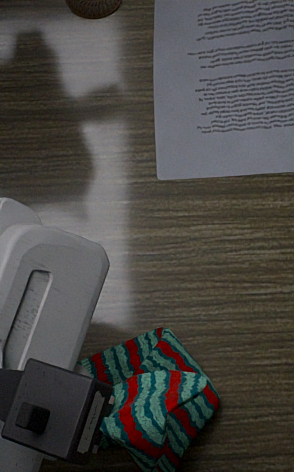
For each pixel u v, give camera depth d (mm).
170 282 763
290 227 773
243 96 792
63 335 535
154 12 816
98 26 816
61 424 447
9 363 515
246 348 750
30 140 792
